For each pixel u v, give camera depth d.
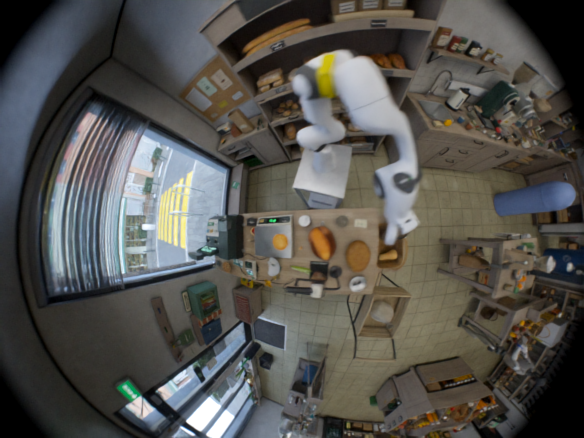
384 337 0.560
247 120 1.005
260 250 0.851
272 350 1.796
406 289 1.012
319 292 0.468
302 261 0.820
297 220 0.854
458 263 0.505
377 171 0.283
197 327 0.942
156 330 0.536
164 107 0.573
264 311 1.928
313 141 0.468
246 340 1.820
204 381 0.693
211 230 1.007
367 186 1.381
